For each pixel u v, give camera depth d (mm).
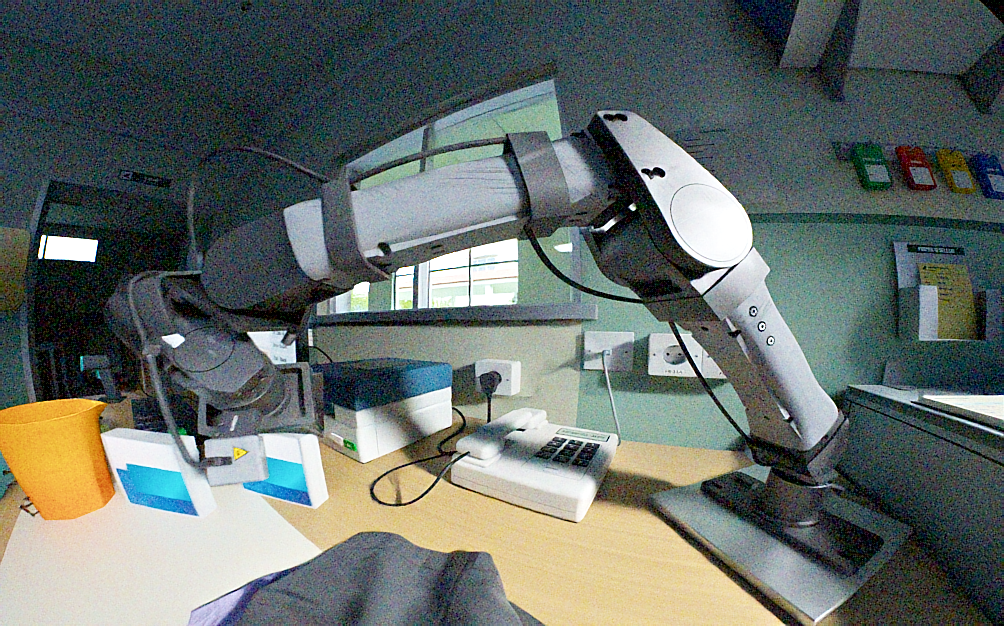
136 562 112
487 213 133
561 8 431
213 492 246
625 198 138
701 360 378
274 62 1094
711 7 260
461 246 163
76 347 2378
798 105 258
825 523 145
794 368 142
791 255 323
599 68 428
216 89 1186
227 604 107
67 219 1931
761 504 194
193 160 1324
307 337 518
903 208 206
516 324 575
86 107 614
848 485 203
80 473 145
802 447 147
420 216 128
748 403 183
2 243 499
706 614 108
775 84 266
